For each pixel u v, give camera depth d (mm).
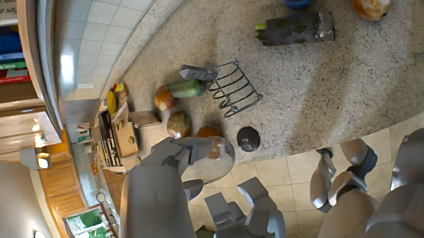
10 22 84
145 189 69
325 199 433
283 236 148
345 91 240
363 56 201
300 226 1097
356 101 226
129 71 842
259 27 308
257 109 378
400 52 134
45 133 472
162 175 83
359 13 173
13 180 775
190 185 170
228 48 409
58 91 704
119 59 719
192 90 443
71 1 281
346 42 220
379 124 192
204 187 1855
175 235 53
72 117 1197
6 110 191
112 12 426
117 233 2363
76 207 1804
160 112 652
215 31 429
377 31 164
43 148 818
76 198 1870
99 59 655
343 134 250
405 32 111
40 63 222
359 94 220
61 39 395
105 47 594
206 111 485
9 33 110
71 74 638
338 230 193
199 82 436
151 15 517
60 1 251
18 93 218
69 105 945
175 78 565
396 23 122
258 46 354
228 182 1605
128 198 62
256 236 79
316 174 581
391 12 122
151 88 683
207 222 1915
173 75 571
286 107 331
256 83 372
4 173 602
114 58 708
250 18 354
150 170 84
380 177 647
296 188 1135
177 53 545
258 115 378
